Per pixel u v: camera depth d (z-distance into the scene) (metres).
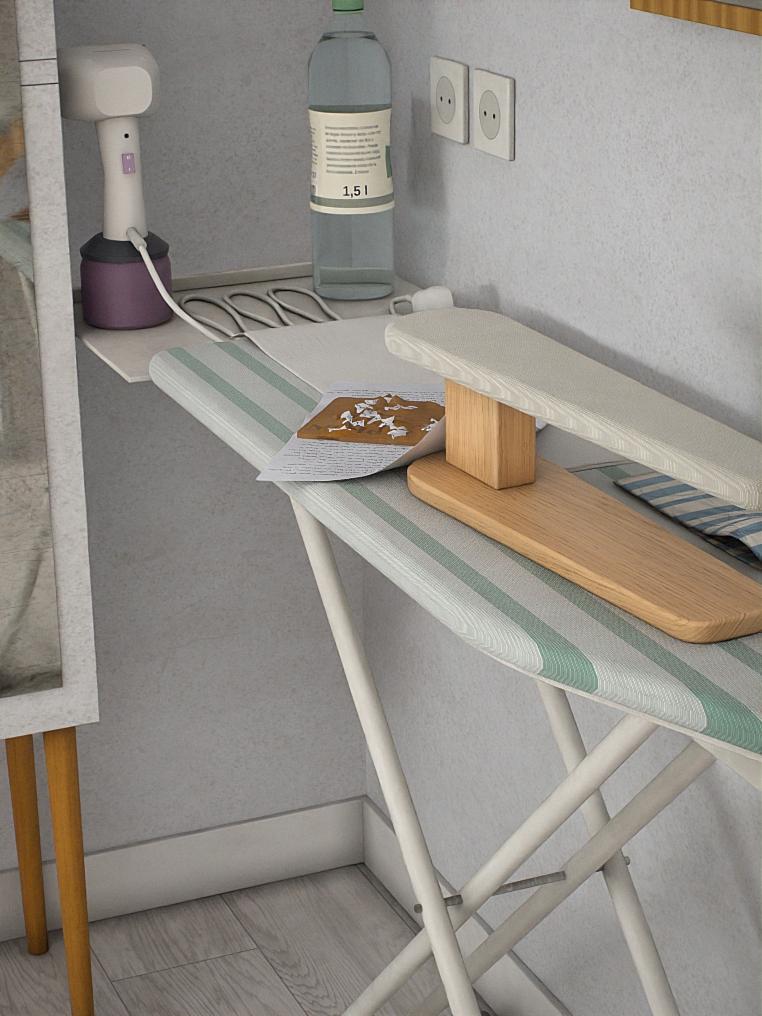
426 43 2.427
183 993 2.671
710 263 1.939
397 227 2.578
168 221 2.604
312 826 2.923
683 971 2.181
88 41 2.502
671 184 1.981
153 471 2.693
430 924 1.883
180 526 2.729
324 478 1.745
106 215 2.287
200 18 2.545
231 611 2.793
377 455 1.800
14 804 2.690
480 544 1.602
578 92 2.118
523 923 2.048
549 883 1.977
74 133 2.528
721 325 1.937
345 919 2.831
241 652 2.816
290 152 2.638
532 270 2.266
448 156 2.417
